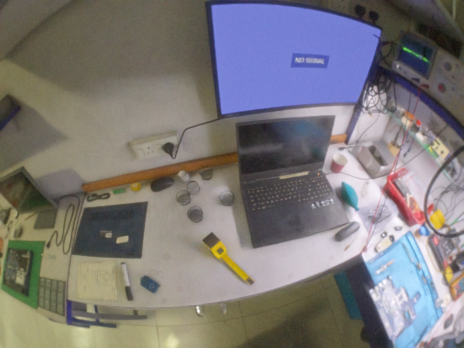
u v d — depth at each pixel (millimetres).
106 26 303
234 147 738
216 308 964
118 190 690
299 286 1020
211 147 713
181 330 853
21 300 270
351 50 402
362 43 380
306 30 352
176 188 705
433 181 322
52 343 488
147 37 367
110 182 698
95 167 639
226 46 368
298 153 621
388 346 234
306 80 482
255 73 442
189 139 660
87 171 642
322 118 539
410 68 331
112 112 498
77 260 483
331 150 800
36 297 320
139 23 331
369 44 380
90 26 282
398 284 354
